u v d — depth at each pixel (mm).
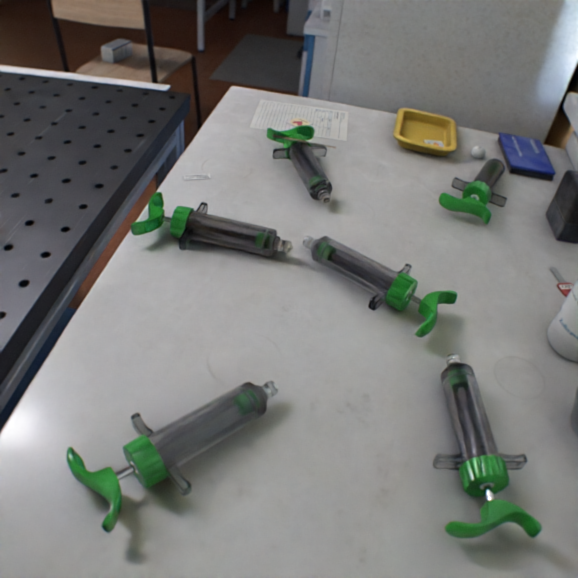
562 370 506
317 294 552
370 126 844
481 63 851
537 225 687
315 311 534
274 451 418
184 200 649
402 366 493
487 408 465
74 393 437
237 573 346
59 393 435
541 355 518
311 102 888
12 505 361
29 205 674
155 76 1787
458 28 822
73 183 718
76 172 739
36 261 599
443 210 688
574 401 451
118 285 534
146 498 378
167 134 881
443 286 579
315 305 540
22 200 681
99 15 1638
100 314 503
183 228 571
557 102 867
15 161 748
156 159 896
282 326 515
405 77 894
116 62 1970
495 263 618
